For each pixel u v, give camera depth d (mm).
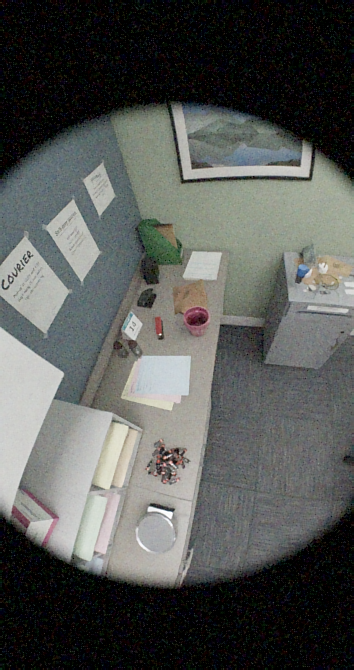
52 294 795
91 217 955
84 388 1041
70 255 861
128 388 1096
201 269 1433
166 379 1082
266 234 1351
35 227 678
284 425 1673
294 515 1333
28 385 379
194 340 1177
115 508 711
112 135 976
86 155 838
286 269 1331
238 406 1823
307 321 1323
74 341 950
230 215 1300
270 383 1873
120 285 1287
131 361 1180
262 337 2124
